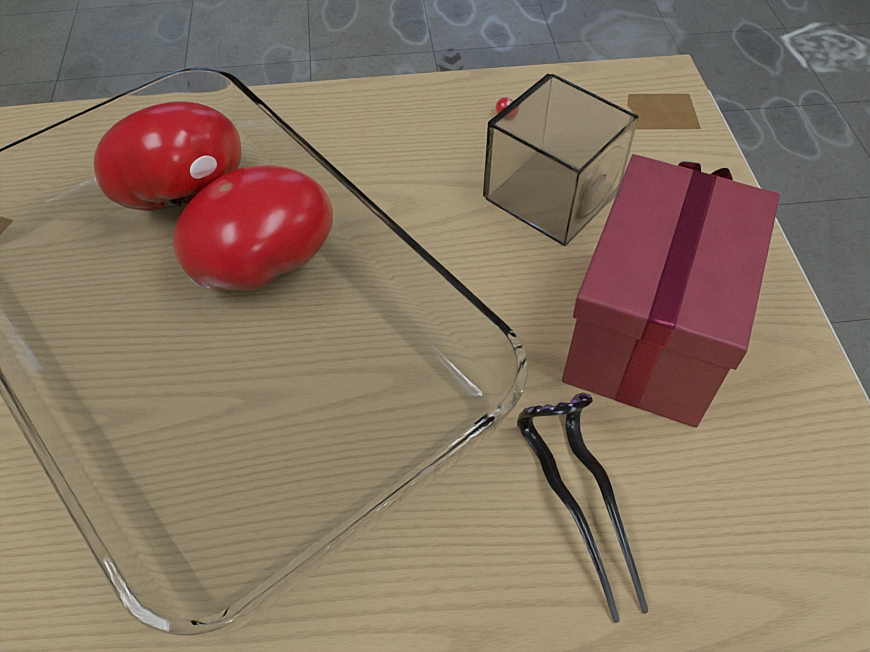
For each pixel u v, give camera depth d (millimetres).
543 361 523
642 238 461
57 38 1954
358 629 420
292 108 678
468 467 477
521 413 470
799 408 502
